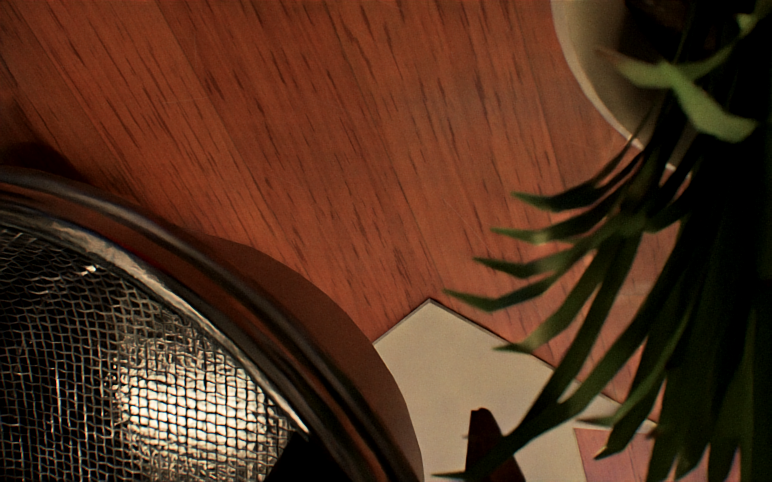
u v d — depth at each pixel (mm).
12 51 264
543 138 235
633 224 107
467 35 218
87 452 205
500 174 249
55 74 267
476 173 251
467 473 97
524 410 331
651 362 112
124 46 251
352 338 180
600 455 114
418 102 238
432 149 249
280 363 126
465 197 259
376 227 279
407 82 234
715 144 110
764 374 105
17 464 230
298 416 125
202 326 127
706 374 101
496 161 246
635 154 231
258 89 250
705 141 114
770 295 110
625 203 110
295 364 127
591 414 322
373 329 320
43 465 231
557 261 99
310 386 126
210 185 286
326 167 266
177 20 239
